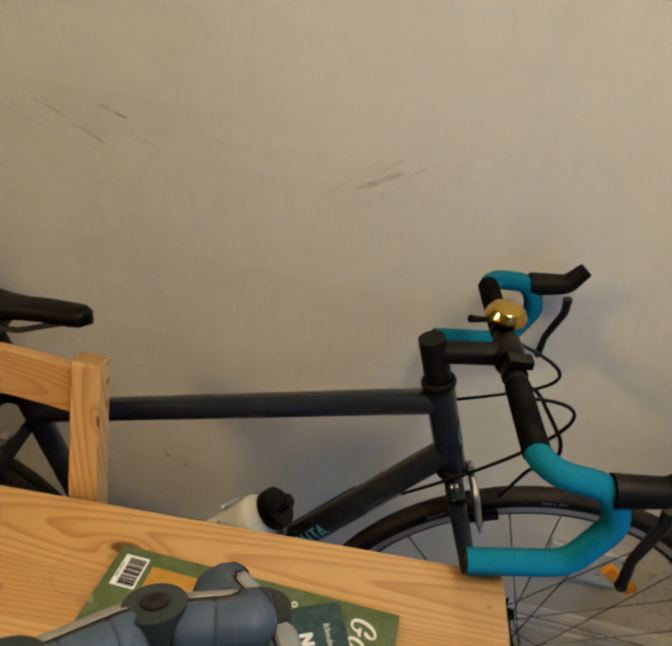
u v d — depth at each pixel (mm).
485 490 933
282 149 1021
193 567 661
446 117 957
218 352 1228
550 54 894
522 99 927
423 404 833
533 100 925
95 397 692
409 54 925
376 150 996
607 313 1056
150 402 859
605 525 654
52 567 646
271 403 846
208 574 163
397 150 991
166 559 665
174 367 1263
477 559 679
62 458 912
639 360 1085
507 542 1325
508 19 883
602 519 658
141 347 1255
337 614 634
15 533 675
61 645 124
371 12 908
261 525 946
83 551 666
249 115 1006
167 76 1000
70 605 614
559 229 1005
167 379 1280
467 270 1063
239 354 1222
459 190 1003
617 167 948
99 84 1024
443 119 959
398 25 910
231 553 687
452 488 875
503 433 1200
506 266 1048
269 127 1009
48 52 1015
